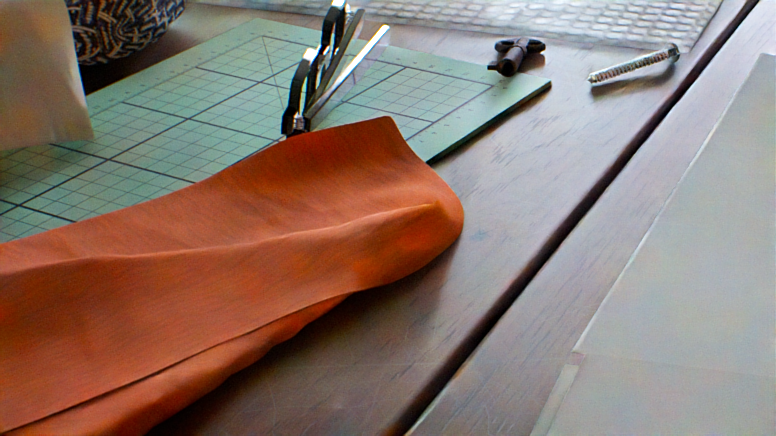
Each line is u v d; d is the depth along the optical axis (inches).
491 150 28.00
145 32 31.31
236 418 20.55
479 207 26.01
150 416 20.05
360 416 20.61
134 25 31.05
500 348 22.12
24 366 21.37
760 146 28.20
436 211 24.44
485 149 28.04
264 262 23.47
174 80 30.49
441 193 25.74
